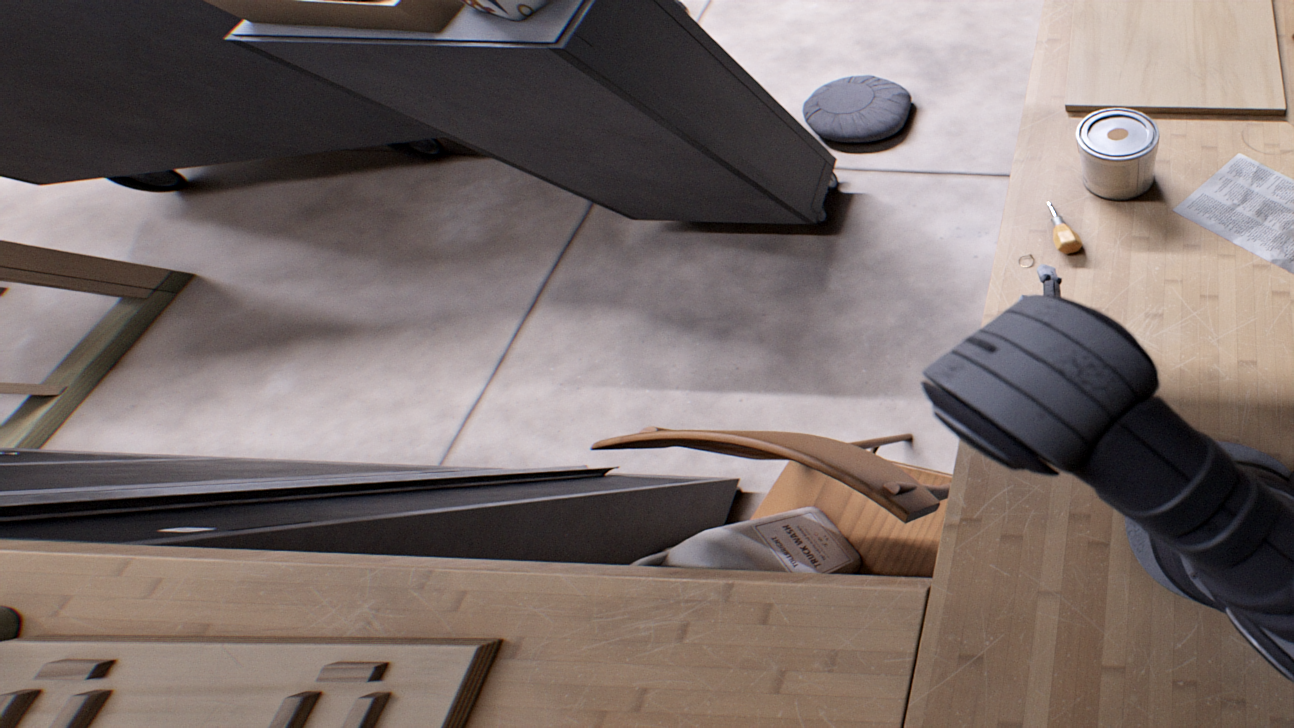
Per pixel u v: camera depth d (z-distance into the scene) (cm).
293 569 43.3
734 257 159.7
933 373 12.5
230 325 148.4
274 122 140.7
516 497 86.4
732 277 157.0
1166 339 52.8
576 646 41.4
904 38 199.2
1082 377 12.4
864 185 171.3
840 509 90.3
